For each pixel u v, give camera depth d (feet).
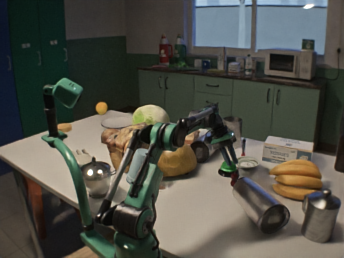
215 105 2.580
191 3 11.453
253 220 2.275
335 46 8.376
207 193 2.878
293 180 2.681
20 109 8.210
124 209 1.793
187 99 10.262
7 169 8.170
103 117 5.456
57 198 6.997
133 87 14.201
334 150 9.412
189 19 11.731
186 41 11.970
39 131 8.937
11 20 7.350
